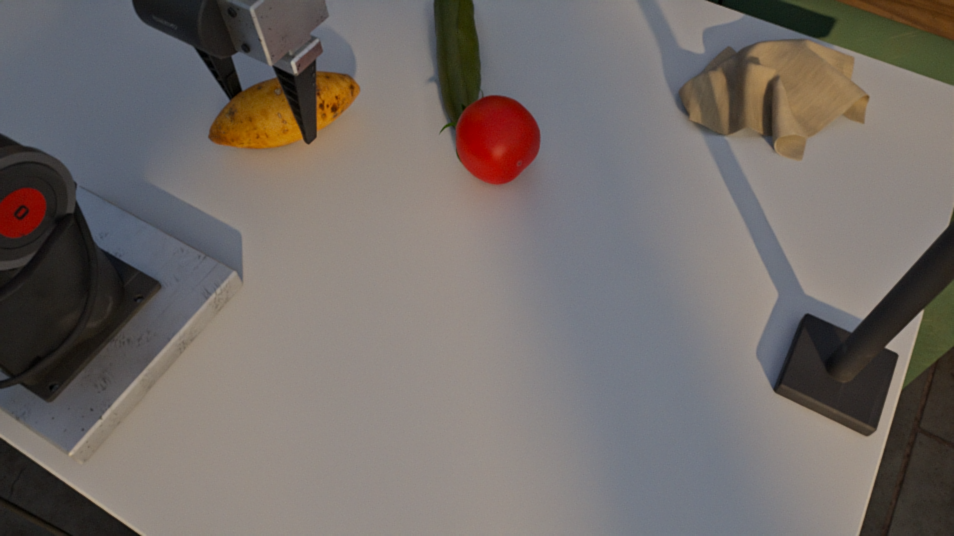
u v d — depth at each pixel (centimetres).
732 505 42.5
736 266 51.4
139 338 46.0
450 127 58.4
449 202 54.3
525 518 42.0
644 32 64.6
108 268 45.5
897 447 138.5
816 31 79.9
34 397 43.8
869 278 51.0
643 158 56.8
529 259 51.6
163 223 53.1
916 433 140.2
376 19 65.3
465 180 55.4
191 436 44.5
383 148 57.1
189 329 46.9
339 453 44.0
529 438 44.6
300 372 46.8
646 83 61.2
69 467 43.4
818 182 55.6
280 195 54.5
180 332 46.3
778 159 56.8
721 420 45.3
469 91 57.0
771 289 50.4
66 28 64.4
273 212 53.7
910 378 112.5
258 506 42.3
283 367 47.0
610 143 57.6
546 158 56.7
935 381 145.9
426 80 61.2
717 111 58.3
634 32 64.6
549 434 44.7
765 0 80.4
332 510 42.2
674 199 54.6
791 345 47.5
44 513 130.8
